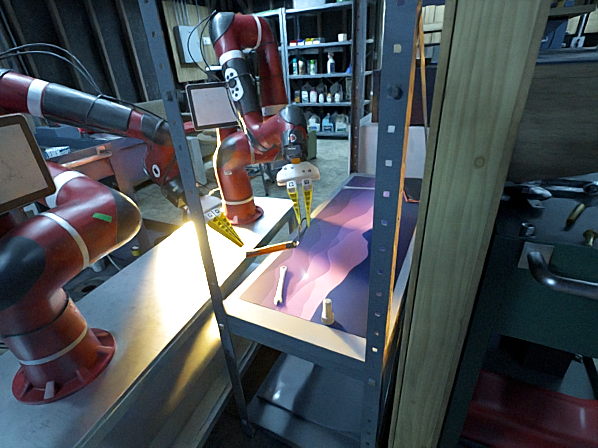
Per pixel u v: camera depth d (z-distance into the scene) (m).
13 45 3.031
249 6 5.165
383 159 0.475
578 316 0.540
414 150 1.649
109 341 0.806
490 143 0.396
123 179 1.518
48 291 0.599
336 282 0.941
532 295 0.559
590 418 0.945
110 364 0.755
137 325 0.864
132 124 0.825
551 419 0.955
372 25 4.487
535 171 0.547
